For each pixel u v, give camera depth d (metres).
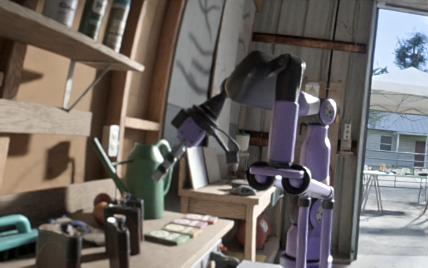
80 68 0.946
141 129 1.546
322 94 3.812
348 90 4.119
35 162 0.766
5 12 0.437
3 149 0.608
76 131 0.846
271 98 0.478
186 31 1.790
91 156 1.072
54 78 0.815
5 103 0.587
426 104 9.408
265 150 3.837
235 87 0.437
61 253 0.401
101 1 0.732
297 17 3.997
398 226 5.947
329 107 0.834
